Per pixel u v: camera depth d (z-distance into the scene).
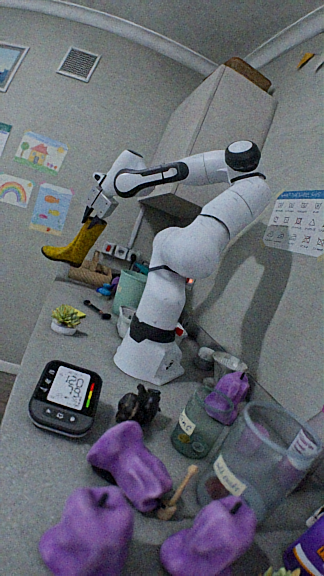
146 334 0.648
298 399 0.609
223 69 0.904
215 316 1.080
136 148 1.584
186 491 0.359
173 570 0.206
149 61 1.413
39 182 1.477
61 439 0.374
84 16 1.162
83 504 0.180
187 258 0.551
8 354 1.719
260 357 0.784
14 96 1.256
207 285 1.208
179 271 0.592
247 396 0.754
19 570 0.158
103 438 0.320
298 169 0.822
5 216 1.471
